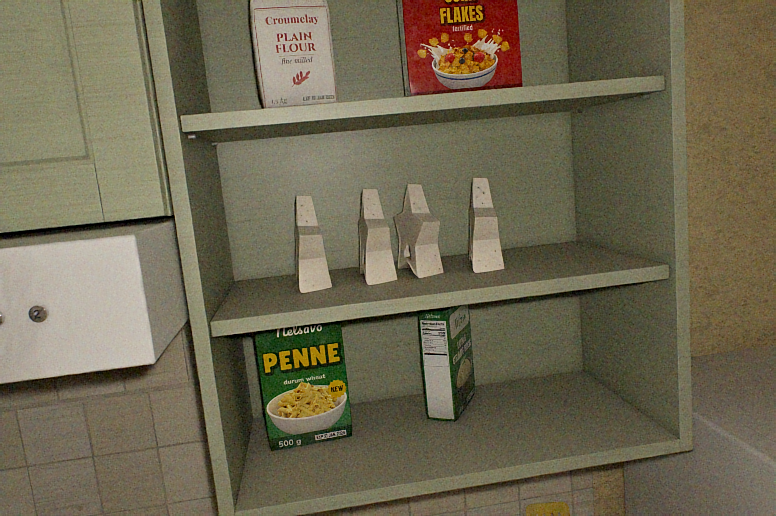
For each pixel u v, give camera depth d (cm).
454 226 97.5
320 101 78.1
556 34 95.5
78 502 97.2
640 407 86.3
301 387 84.4
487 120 95.8
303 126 73.7
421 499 105.4
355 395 99.1
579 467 75.9
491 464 75.6
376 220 81.0
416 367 99.9
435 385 88.6
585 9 88.8
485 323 100.5
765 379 92.6
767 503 71.2
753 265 108.9
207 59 88.8
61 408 94.8
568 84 70.2
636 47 76.9
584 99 74.1
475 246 81.7
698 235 106.6
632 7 76.8
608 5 82.4
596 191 91.9
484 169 96.9
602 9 84.1
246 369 95.9
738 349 110.9
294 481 76.2
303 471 78.5
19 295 49.8
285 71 76.6
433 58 81.8
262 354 82.8
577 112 93.4
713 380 94.1
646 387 84.0
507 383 101.4
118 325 51.2
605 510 111.7
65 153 60.6
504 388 99.4
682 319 75.1
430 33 81.3
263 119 66.0
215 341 71.0
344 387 85.8
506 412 90.2
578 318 102.7
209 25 88.2
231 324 68.6
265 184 92.5
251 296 80.4
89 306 50.7
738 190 106.5
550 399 93.4
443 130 95.1
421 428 87.6
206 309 67.6
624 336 88.5
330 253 95.3
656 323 79.7
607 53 84.1
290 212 93.6
